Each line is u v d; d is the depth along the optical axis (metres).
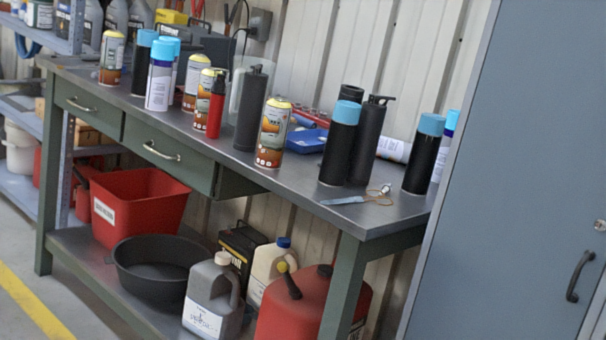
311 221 2.221
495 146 1.243
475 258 1.300
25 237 2.712
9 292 2.313
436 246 1.360
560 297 1.188
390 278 2.024
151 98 1.797
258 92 1.563
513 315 1.257
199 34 2.197
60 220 2.554
